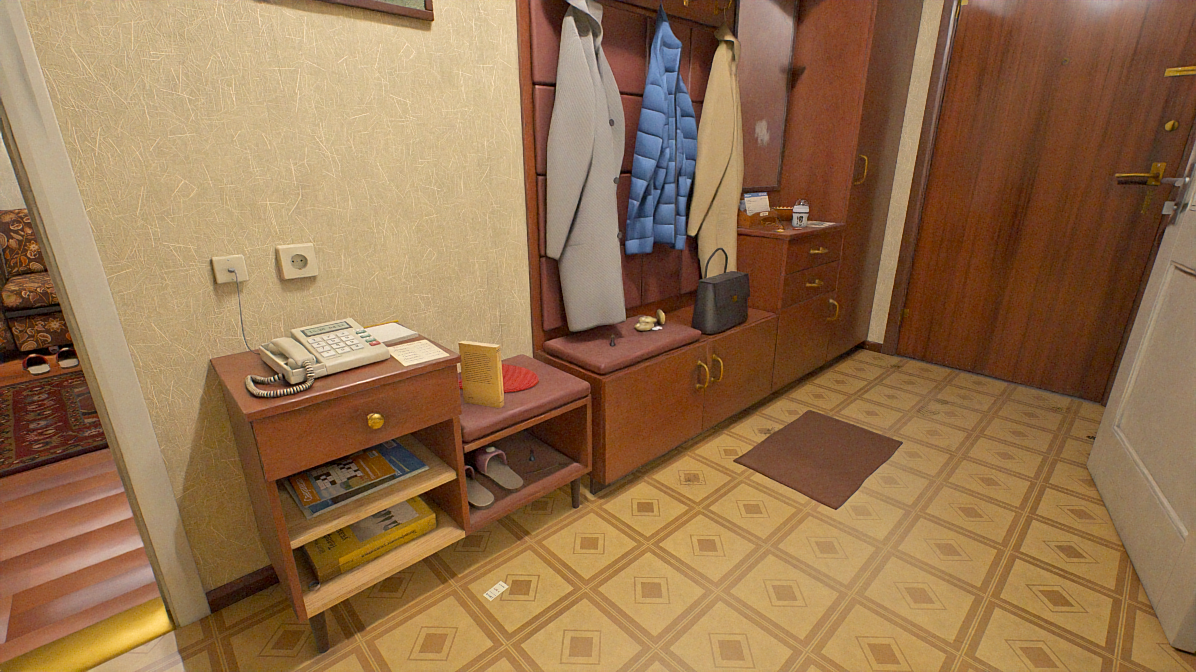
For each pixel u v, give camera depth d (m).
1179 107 2.077
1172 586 1.262
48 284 3.022
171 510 1.219
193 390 1.206
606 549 1.547
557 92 1.588
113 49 0.995
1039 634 1.265
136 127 1.041
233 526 1.330
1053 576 1.441
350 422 1.091
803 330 2.502
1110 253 2.313
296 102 1.215
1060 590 1.394
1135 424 1.652
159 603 1.356
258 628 1.288
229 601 1.352
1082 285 2.404
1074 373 2.494
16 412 2.388
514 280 1.748
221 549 1.324
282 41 1.170
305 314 1.332
